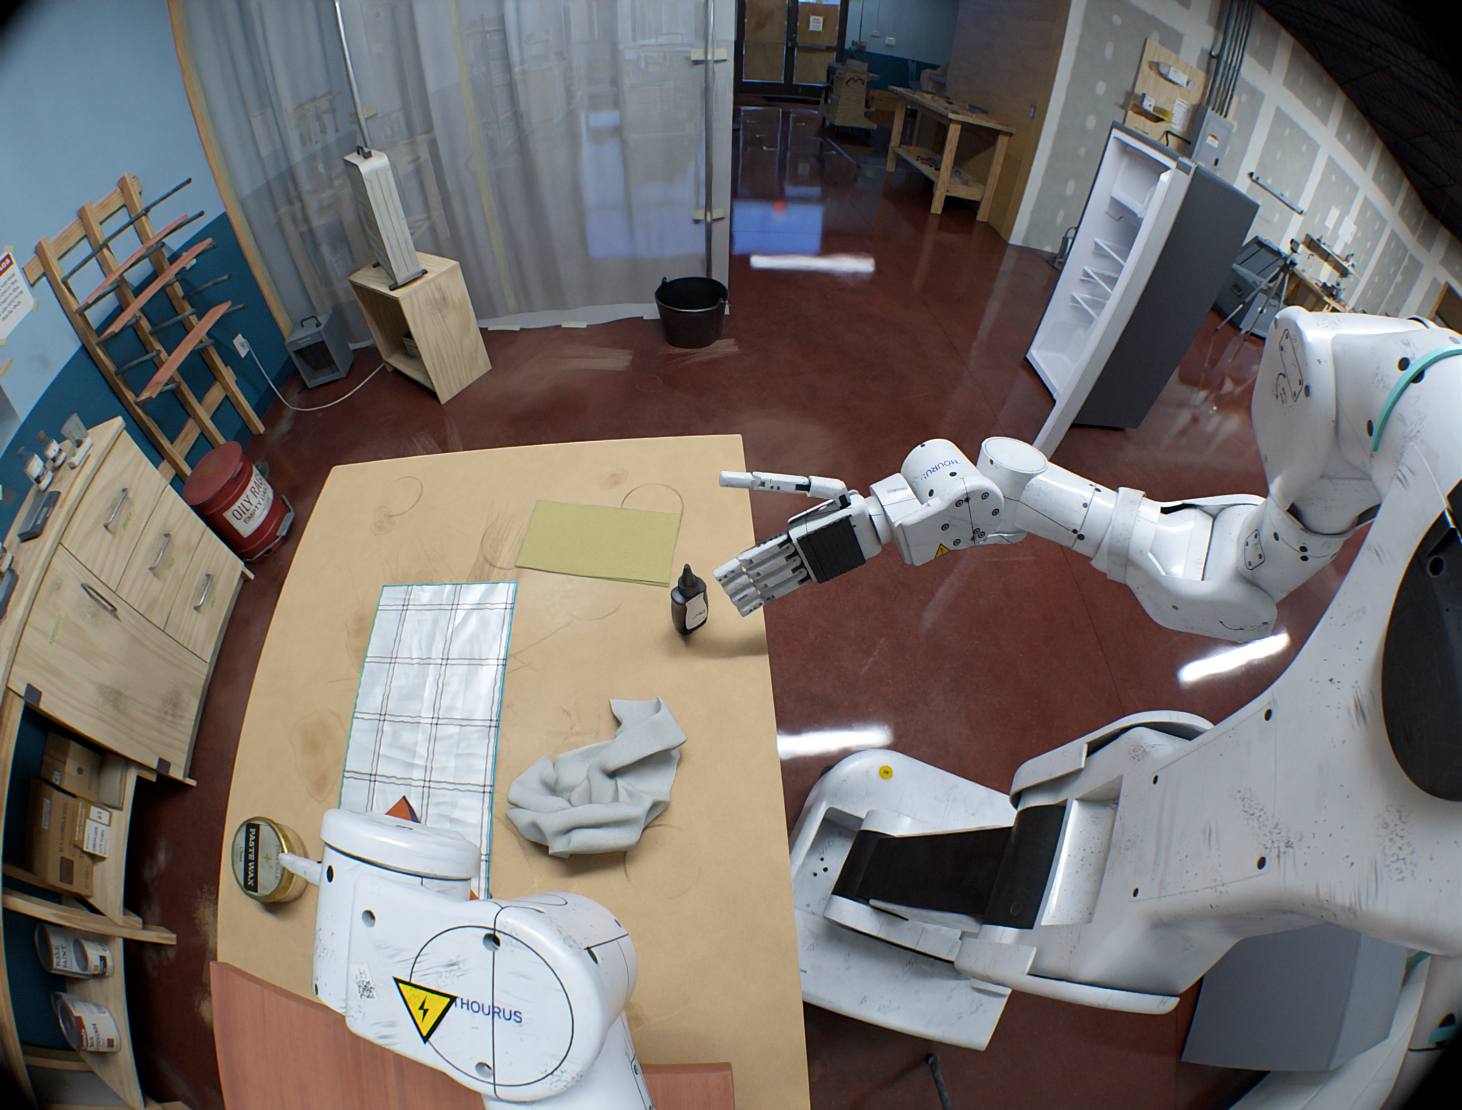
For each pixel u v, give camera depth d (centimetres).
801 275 276.8
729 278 272.2
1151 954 18.0
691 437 83.8
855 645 149.7
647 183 380.1
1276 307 284.6
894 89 355.8
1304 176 203.1
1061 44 200.2
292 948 37.4
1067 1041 78.5
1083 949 21.8
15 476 63.7
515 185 398.6
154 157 93.8
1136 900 19.6
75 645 68.9
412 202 375.4
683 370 221.4
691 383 216.2
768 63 682.4
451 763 53.6
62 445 83.1
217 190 142.1
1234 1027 51.9
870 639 150.7
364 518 74.1
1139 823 23.4
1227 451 211.5
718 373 220.3
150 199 102.0
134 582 95.5
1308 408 15.9
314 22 153.1
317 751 52.6
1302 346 15.4
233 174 149.0
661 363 224.4
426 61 301.8
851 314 252.9
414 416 206.9
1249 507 34.1
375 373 228.1
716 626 64.9
